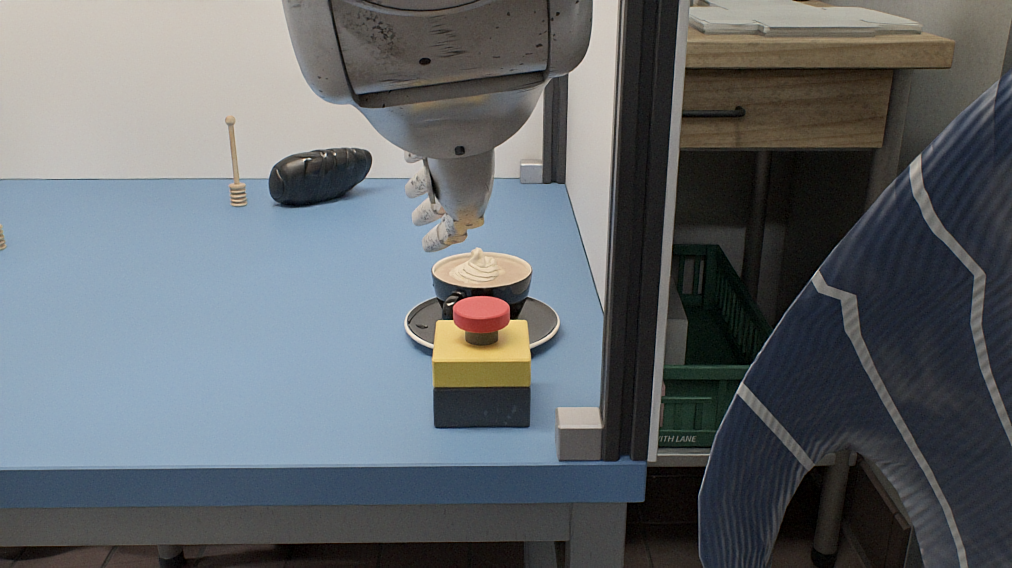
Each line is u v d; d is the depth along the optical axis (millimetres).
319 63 300
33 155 1262
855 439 191
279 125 1255
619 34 547
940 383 173
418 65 310
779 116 1345
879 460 195
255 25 1207
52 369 753
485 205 472
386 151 1270
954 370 169
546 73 332
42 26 1202
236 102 1242
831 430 188
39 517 648
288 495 634
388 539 661
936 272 159
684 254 2074
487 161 427
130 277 940
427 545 1704
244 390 722
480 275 786
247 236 1058
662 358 602
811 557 1661
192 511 649
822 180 1916
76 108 1241
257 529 655
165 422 677
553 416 687
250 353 782
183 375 745
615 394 611
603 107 857
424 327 809
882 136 1358
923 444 185
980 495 184
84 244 1031
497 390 660
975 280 156
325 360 770
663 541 1717
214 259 989
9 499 631
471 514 655
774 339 173
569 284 927
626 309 590
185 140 1259
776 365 176
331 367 758
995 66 1258
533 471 631
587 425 622
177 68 1225
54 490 629
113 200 1185
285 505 638
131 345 795
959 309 161
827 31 1291
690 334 1978
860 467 1693
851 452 1567
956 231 152
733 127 1350
